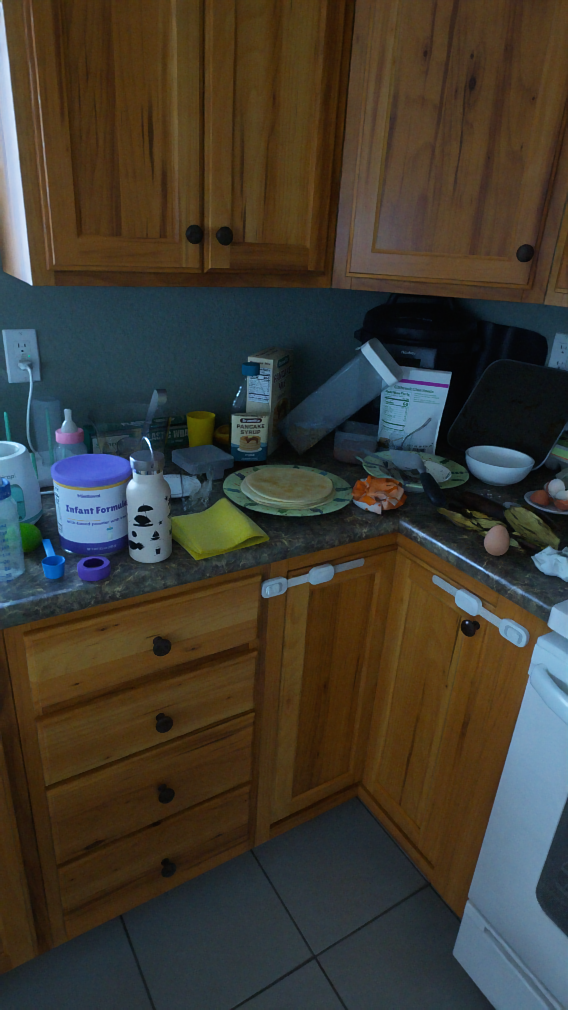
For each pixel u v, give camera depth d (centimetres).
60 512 99.2
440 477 138.9
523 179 114.5
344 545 120.3
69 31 90.6
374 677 142.4
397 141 117.3
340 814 165.1
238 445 139.1
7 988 123.7
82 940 132.7
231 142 107.7
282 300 161.0
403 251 124.2
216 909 140.3
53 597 90.0
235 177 111.1
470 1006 125.2
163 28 96.5
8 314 129.1
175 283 114.2
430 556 119.7
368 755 150.9
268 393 144.0
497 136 113.2
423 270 124.3
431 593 121.3
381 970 130.5
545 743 96.2
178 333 149.9
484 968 118.5
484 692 113.6
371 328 160.7
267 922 138.3
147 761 112.3
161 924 136.6
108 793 110.4
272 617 117.7
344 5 108.7
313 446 159.3
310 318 167.5
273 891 144.8
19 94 91.4
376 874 150.0
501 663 108.8
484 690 113.5
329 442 163.1
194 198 108.1
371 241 124.5
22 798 103.4
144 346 146.7
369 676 141.2
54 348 136.4
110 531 100.0
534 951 106.0
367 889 146.5
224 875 147.8
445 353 155.2
